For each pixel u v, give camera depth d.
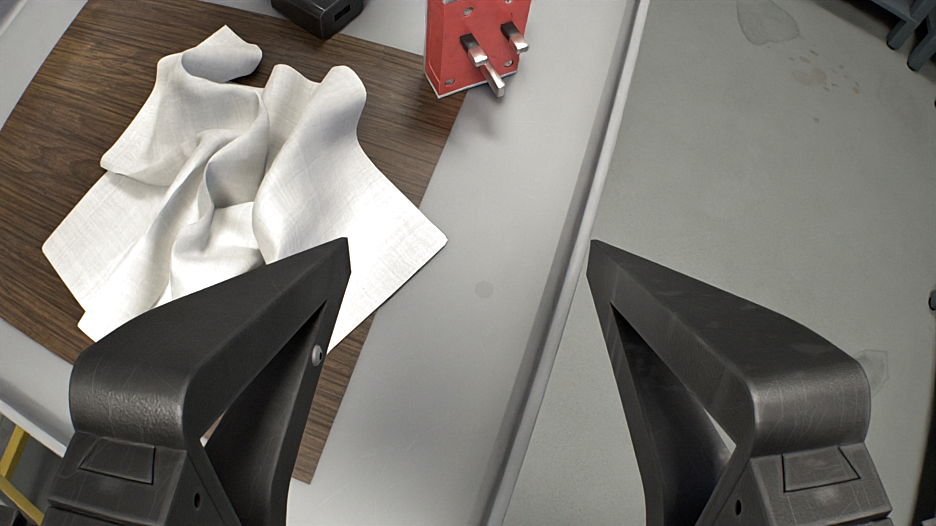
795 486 0.067
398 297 0.291
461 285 0.296
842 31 1.511
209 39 0.338
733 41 1.438
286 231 0.248
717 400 0.081
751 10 1.492
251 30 0.344
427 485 0.260
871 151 1.353
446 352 0.283
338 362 0.276
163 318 0.089
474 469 0.264
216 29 0.343
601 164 0.301
